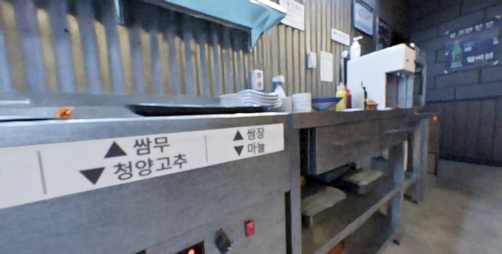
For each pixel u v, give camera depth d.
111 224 0.197
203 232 0.282
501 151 2.047
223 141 0.272
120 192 0.201
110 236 0.197
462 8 2.205
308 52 1.303
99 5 0.626
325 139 0.451
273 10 0.791
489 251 0.884
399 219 0.932
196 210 0.254
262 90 1.060
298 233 0.434
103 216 0.193
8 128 0.152
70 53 0.582
